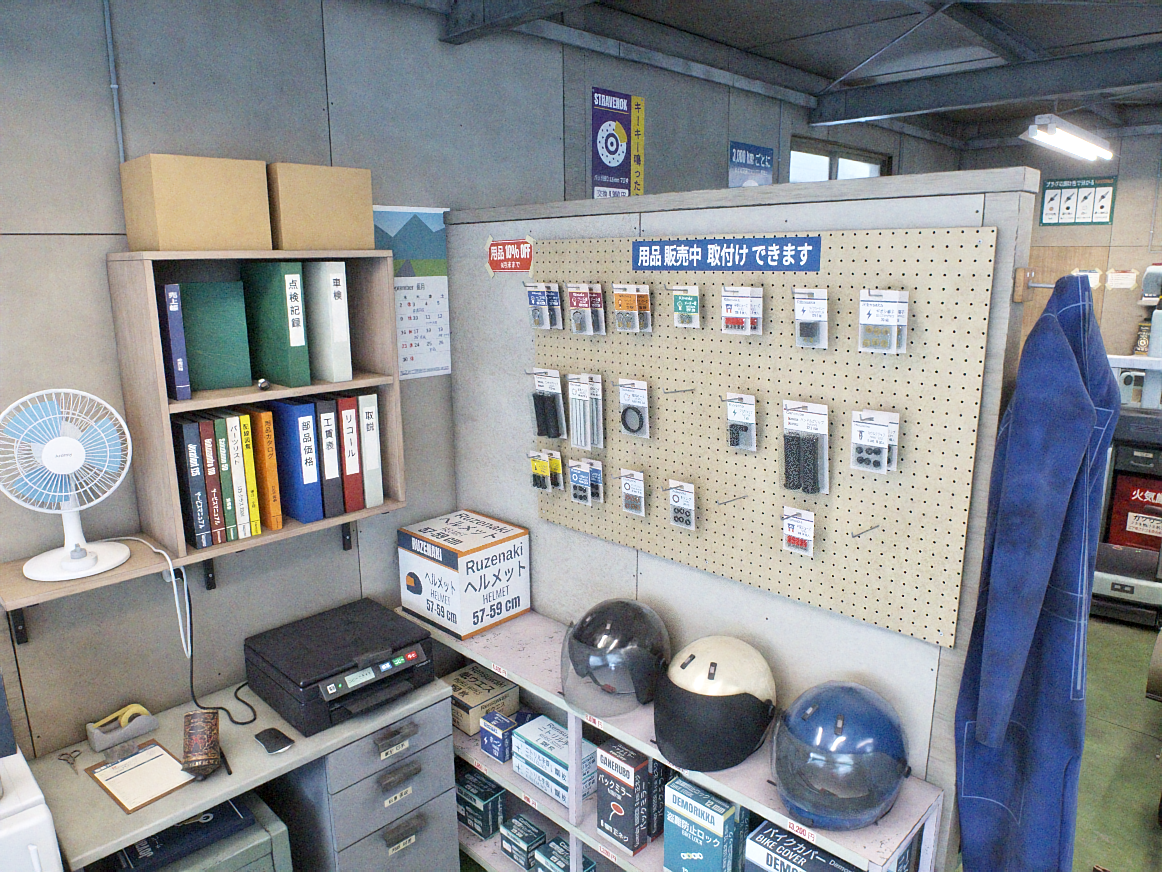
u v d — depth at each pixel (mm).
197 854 1790
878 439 1491
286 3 2020
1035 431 1283
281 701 2005
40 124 1683
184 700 2099
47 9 1658
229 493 1857
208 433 1801
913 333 1484
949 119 5262
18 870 1422
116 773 1792
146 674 2018
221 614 2139
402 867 2145
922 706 1611
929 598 1543
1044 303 5157
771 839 1636
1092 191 4859
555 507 2283
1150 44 2888
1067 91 3105
